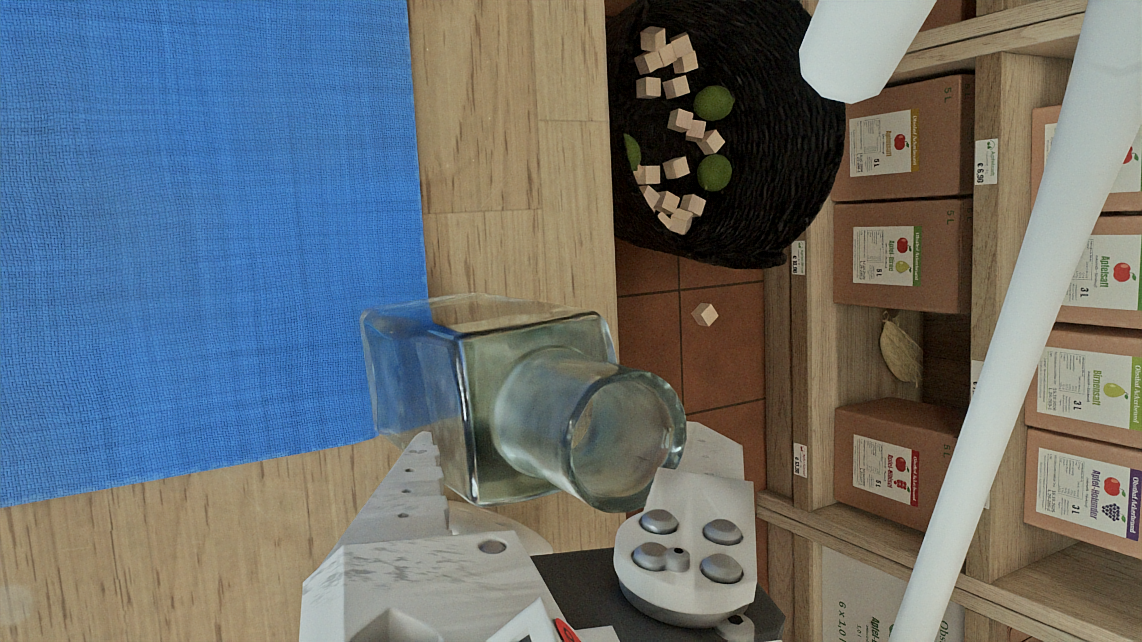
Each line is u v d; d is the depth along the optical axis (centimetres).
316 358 24.2
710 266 149.6
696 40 137.4
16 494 20.6
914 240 130.3
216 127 22.2
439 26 25.6
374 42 24.1
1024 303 6.9
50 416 20.9
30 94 20.0
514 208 27.5
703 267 148.8
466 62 26.2
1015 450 118.0
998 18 106.9
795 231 126.0
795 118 134.4
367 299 24.8
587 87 28.5
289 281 23.6
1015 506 119.5
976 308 114.4
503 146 27.1
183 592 23.3
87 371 21.2
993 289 111.8
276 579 24.6
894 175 131.5
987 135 110.1
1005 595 115.2
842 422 148.3
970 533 8.4
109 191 21.1
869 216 137.8
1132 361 104.1
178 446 22.5
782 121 136.4
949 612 128.2
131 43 21.0
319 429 24.4
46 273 20.5
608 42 113.6
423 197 25.9
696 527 12.3
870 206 137.4
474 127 26.5
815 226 142.9
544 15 27.4
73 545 21.8
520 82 27.2
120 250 21.3
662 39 132.8
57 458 21.0
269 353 23.5
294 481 24.6
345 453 25.4
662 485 13.6
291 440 24.0
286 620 24.9
